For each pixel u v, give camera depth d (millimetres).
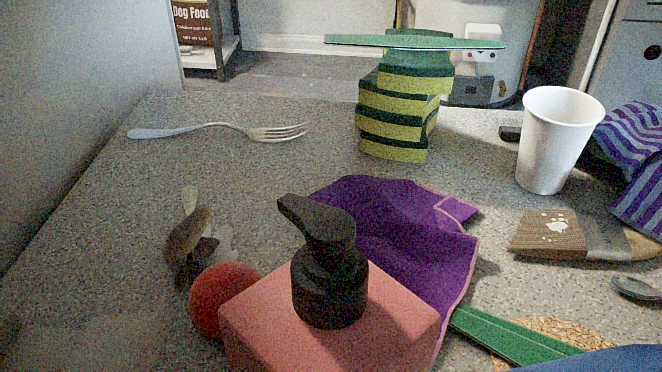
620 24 1859
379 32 2747
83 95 574
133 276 426
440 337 375
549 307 405
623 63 1945
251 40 2842
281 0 2698
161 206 493
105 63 614
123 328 356
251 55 2821
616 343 380
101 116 615
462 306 397
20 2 464
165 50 780
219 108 631
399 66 484
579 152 478
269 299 247
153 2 728
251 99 648
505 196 507
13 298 408
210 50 2635
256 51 2859
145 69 719
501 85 2223
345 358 224
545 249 436
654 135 479
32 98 490
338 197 459
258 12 2752
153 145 570
